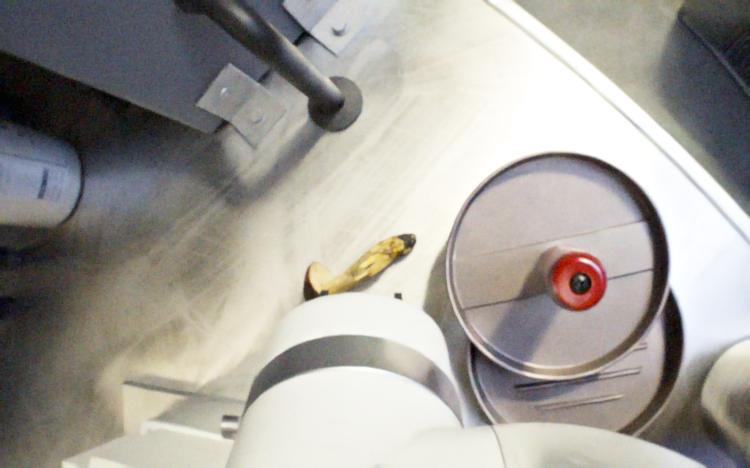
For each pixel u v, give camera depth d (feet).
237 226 1.139
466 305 0.946
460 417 0.593
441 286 1.041
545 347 0.924
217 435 1.077
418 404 0.528
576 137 0.998
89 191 1.235
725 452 0.768
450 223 1.043
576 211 0.906
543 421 0.977
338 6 1.105
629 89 3.921
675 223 0.947
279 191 1.122
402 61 1.080
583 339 0.910
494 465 0.418
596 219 0.899
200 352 1.144
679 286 0.939
